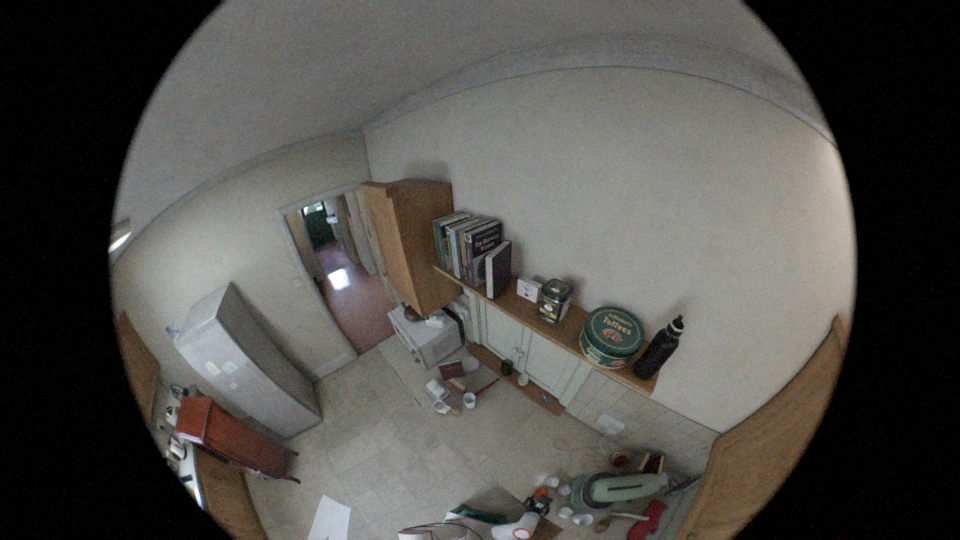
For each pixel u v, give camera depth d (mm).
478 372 1420
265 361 1193
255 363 1012
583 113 468
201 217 746
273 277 1466
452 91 736
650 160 403
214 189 787
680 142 323
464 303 1442
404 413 1868
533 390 1203
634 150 422
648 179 429
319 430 1508
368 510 889
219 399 943
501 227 881
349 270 4401
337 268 4505
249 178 1030
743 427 237
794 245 139
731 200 274
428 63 499
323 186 1583
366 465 1304
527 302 811
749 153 189
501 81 581
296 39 151
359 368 2322
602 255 623
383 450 1480
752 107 124
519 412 1143
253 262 1274
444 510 1016
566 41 331
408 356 1541
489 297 840
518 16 248
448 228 865
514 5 207
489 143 753
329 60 298
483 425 1082
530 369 1229
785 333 171
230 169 834
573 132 518
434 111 879
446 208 1060
